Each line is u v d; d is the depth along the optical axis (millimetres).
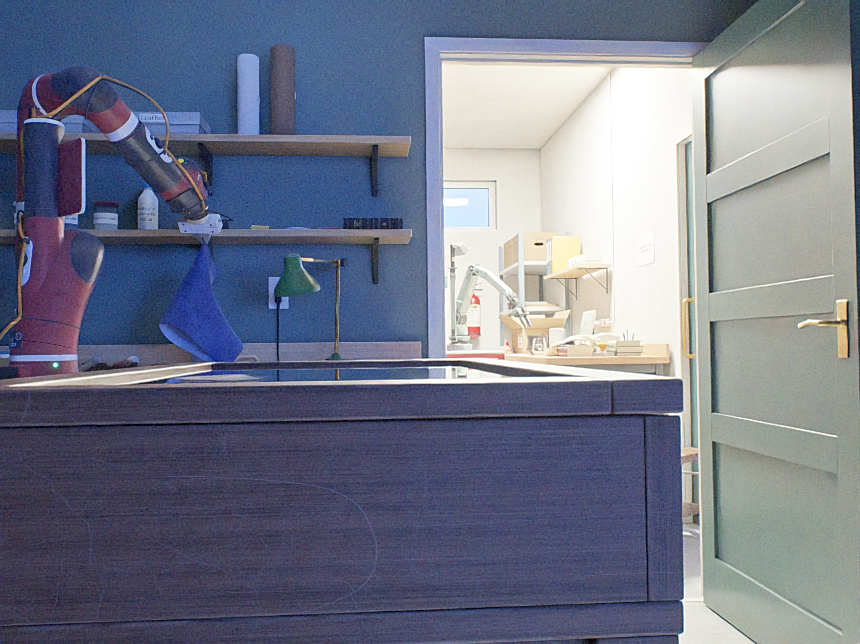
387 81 3001
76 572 525
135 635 527
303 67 2977
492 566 547
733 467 2809
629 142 5265
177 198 2152
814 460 2279
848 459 2119
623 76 5372
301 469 539
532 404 546
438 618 543
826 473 2245
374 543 541
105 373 834
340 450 541
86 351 2854
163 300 2913
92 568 526
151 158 2049
